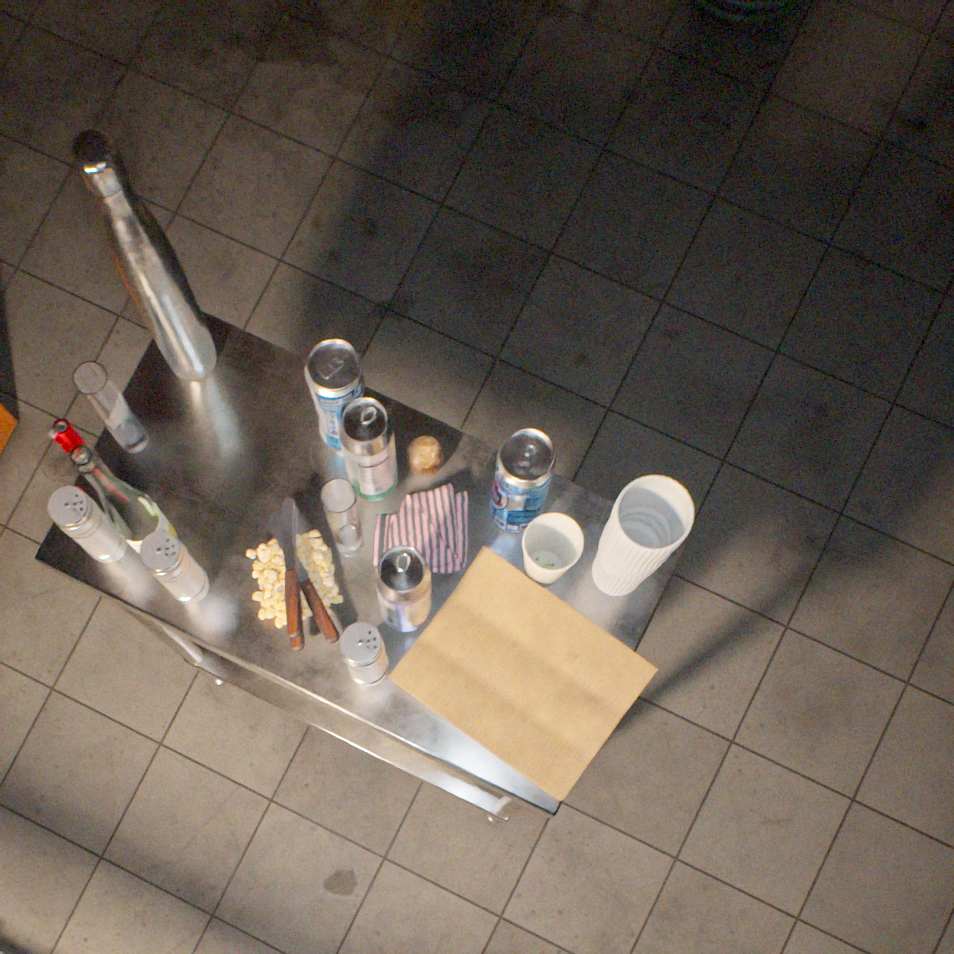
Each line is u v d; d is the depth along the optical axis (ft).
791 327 4.849
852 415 4.789
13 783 4.814
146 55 5.175
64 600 4.895
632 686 2.636
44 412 5.001
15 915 4.747
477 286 4.953
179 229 5.065
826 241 4.885
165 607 2.753
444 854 4.673
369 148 5.058
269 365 2.810
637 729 4.687
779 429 4.800
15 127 5.171
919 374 4.793
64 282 5.068
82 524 2.476
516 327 4.921
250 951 4.673
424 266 4.978
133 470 2.799
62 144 5.147
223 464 2.787
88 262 5.072
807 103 4.963
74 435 2.377
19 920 4.744
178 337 2.574
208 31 5.171
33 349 5.039
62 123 5.159
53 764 4.813
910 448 4.758
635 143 4.988
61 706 4.841
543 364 4.894
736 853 4.605
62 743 4.822
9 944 4.734
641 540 2.575
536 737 2.637
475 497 2.741
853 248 4.874
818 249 4.883
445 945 4.630
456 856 4.670
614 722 2.643
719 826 4.622
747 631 4.708
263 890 4.699
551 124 5.021
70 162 5.134
